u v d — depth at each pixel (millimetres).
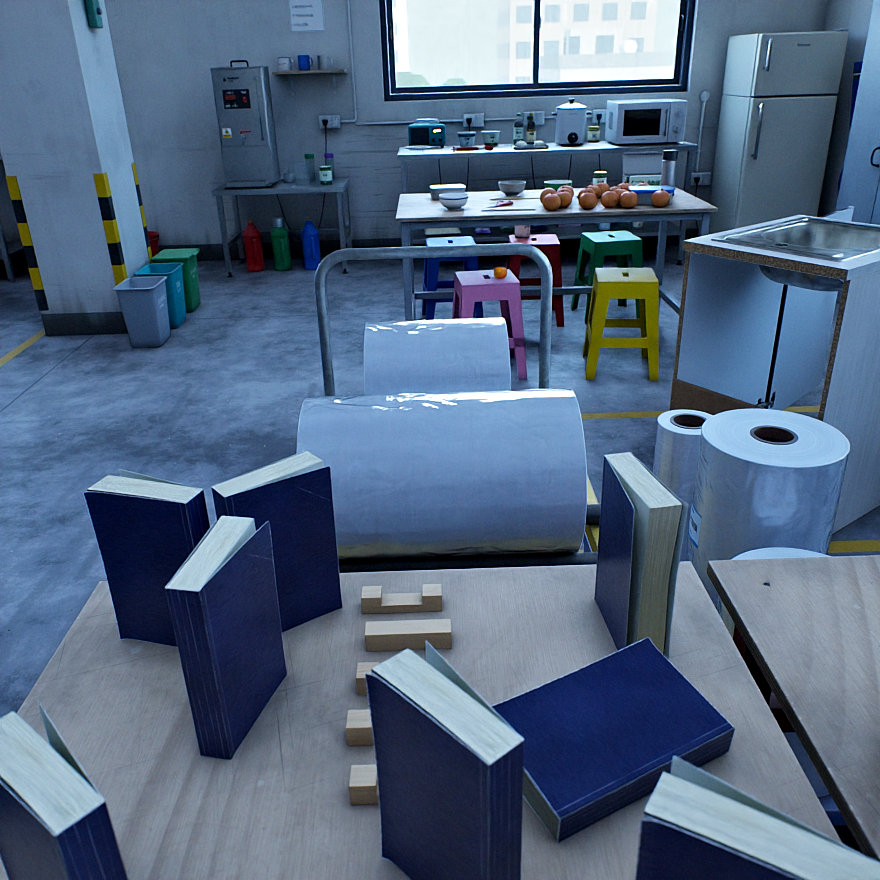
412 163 5924
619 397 3478
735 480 1557
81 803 439
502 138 5860
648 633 770
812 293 2890
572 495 1225
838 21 5386
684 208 3464
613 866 590
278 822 633
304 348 4206
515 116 5798
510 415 1257
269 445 3135
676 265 5637
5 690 1927
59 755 471
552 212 3469
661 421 1938
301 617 852
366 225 6111
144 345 4279
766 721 714
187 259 4714
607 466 797
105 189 4192
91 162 4138
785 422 1675
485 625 846
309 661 803
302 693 762
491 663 792
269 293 5256
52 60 3933
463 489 1222
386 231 6133
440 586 875
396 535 1252
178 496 753
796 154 5303
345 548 1272
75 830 430
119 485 776
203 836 623
